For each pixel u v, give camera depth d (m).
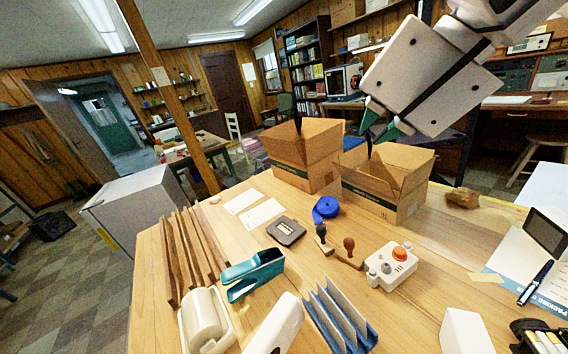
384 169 0.653
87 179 3.985
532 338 0.255
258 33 4.671
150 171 1.561
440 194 0.594
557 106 1.313
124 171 4.879
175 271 0.483
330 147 0.715
